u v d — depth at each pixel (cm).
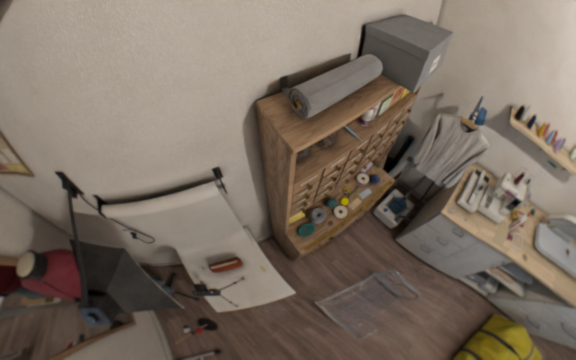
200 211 60.6
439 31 65.9
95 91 30.7
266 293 48.3
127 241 47.5
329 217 89.1
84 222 28.7
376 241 117.8
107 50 30.4
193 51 41.3
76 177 28.9
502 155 76.3
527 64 64.6
